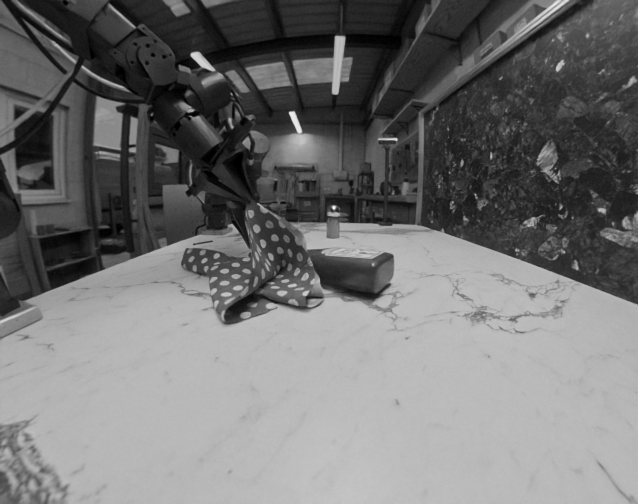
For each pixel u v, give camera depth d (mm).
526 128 372
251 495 53
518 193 422
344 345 169
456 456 69
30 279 851
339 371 138
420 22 1308
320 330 190
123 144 1091
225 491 52
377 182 4569
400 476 64
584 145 241
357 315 219
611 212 205
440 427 88
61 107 1101
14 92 699
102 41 117
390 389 120
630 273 173
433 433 85
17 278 763
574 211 275
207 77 230
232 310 208
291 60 3277
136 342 130
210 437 76
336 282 270
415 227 938
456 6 942
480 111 528
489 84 465
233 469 62
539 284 272
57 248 1199
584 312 172
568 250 288
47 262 1037
